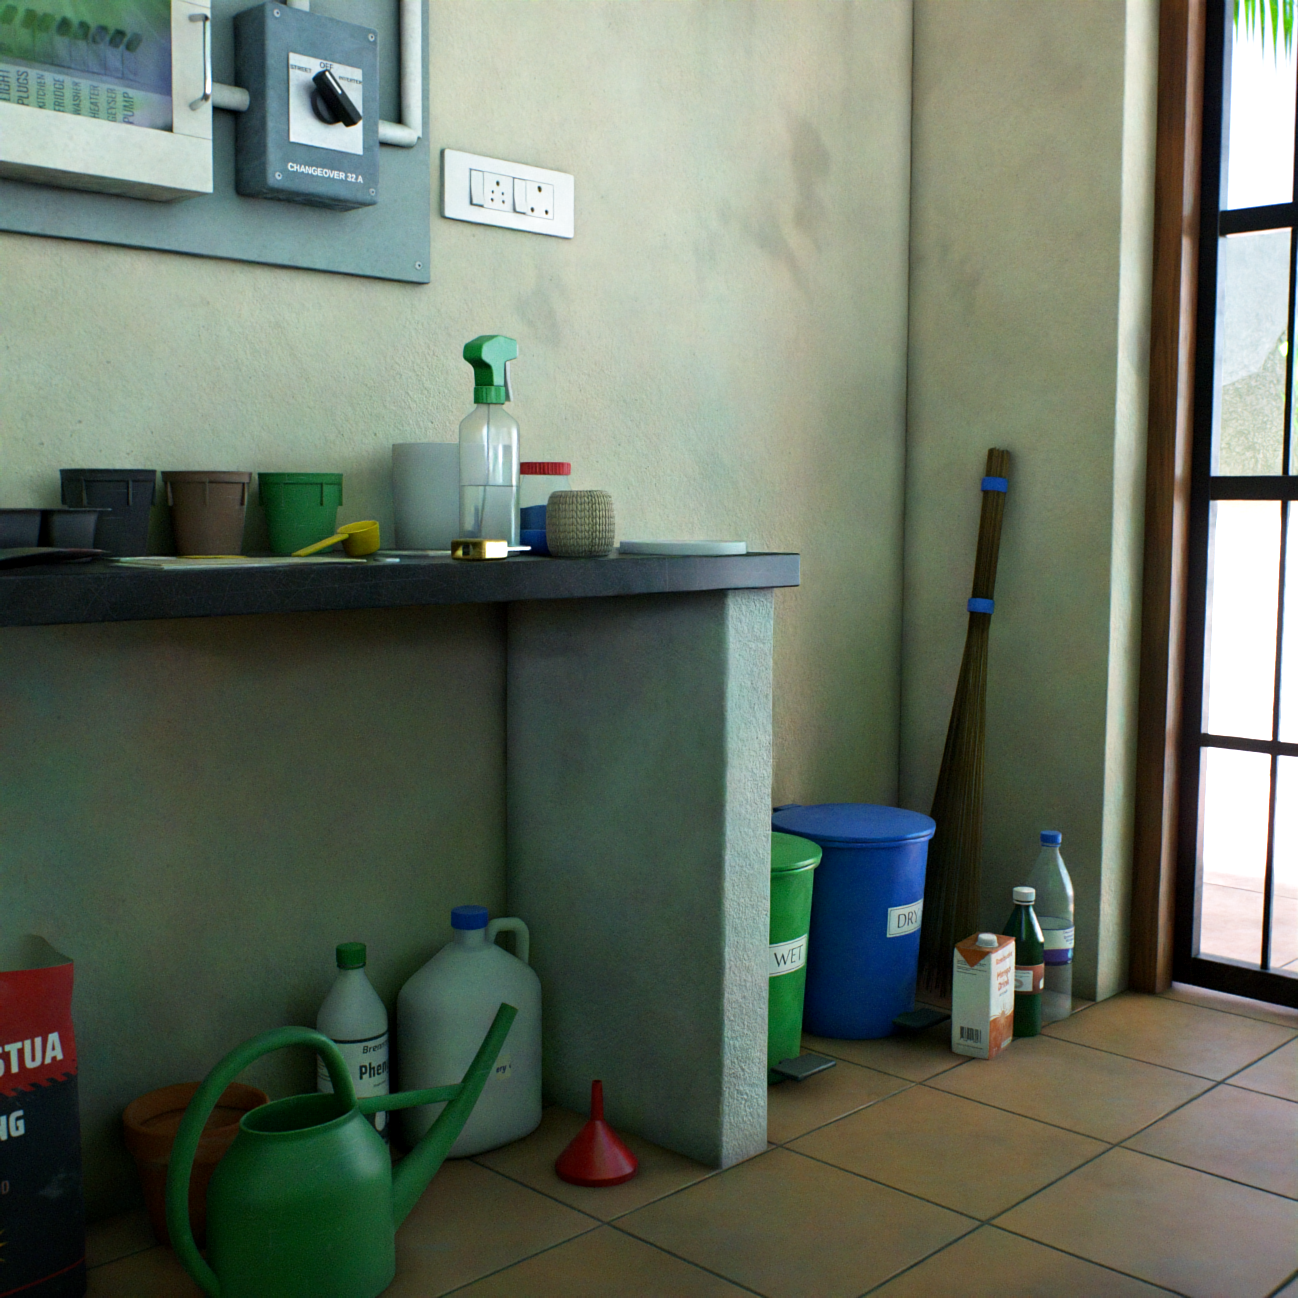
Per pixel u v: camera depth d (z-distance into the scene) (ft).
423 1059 6.155
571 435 7.046
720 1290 5.175
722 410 7.756
